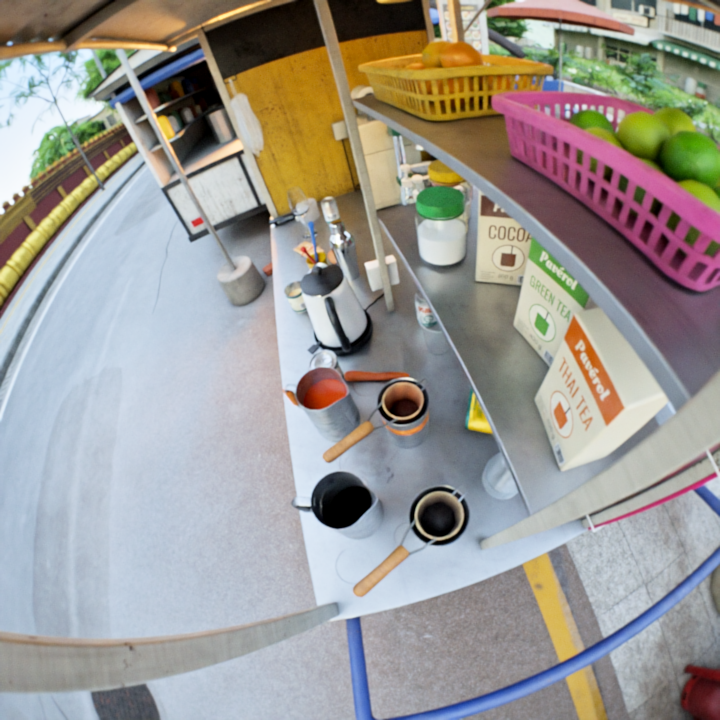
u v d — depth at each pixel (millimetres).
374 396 830
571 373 280
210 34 786
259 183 1376
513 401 397
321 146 1313
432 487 533
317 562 617
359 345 910
